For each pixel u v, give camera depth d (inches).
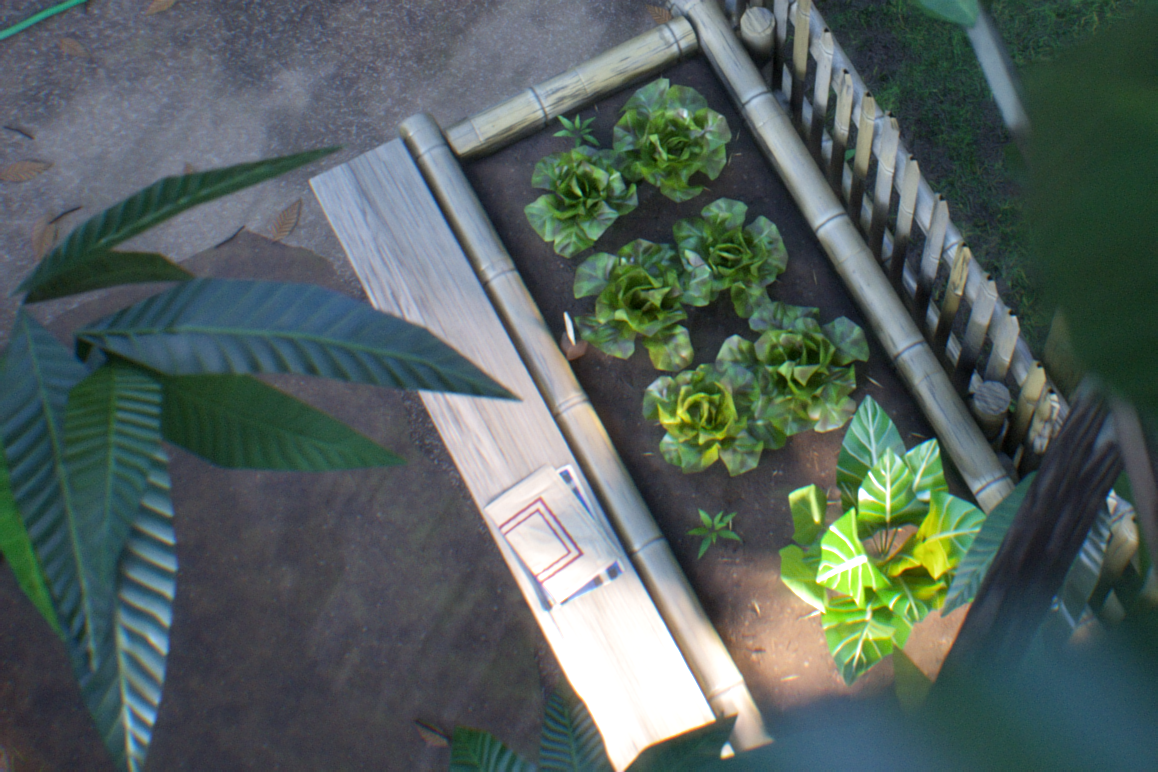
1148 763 3.60
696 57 198.82
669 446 182.22
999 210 221.36
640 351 186.51
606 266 187.12
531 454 181.37
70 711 200.34
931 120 225.11
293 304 56.15
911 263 218.95
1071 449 86.35
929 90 226.43
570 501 179.63
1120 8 230.56
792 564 171.28
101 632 54.85
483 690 201.77
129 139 222.53
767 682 176.25
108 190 220.31
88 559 54.65
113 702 55.26
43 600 58.69
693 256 186.71
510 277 187.67
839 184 203.95
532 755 199.62
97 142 222.33
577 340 185.44
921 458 174.04
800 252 190.70
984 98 226.19
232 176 57.95
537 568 177.33
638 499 180.65
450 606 204.73
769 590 178.72
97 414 53.75
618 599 176.82
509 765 79.04
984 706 3.52
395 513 208.06
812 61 227.48
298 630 203.59
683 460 180.60
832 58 193.42
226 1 228.83
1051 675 3.58
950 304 188.02
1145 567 54.03
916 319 199.91
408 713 200.83
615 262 186.86
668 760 3.31
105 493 52.01
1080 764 3.56
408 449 210.60
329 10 228.64
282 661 202.45
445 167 191.42
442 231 188.92
